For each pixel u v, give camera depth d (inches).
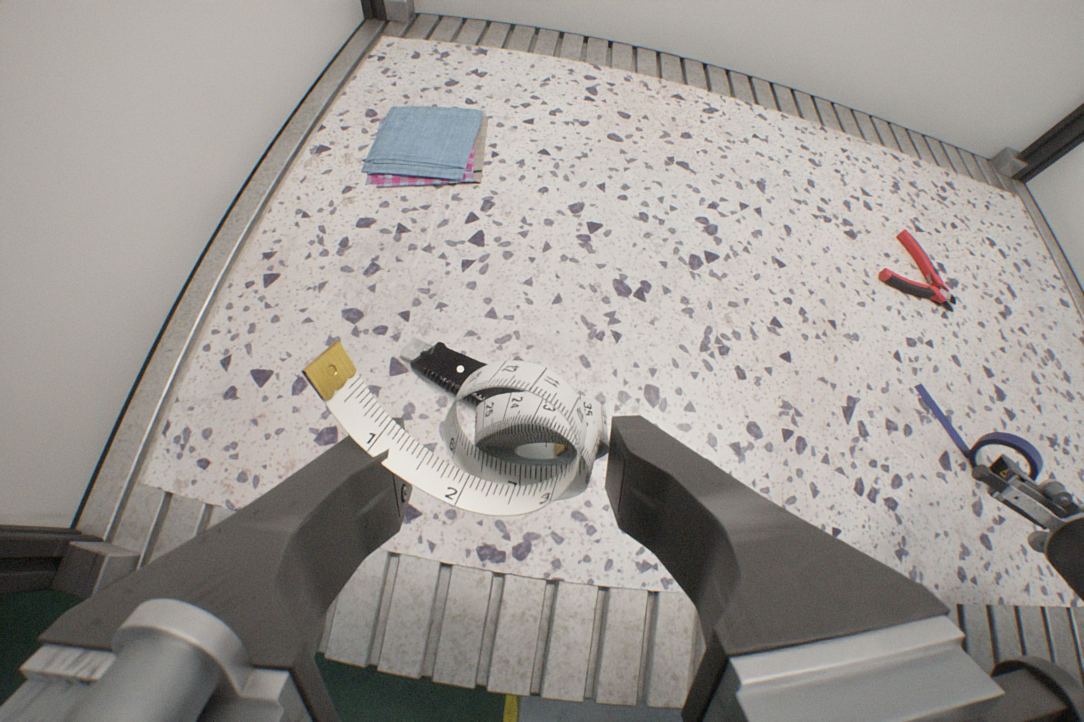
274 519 3.00
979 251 20.78
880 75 22.81
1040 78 20.03
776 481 14.16
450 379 13.97
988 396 16.60
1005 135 23.71
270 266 15.81
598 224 17.95
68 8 8.55
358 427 3.98
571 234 17.58
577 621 12.01
